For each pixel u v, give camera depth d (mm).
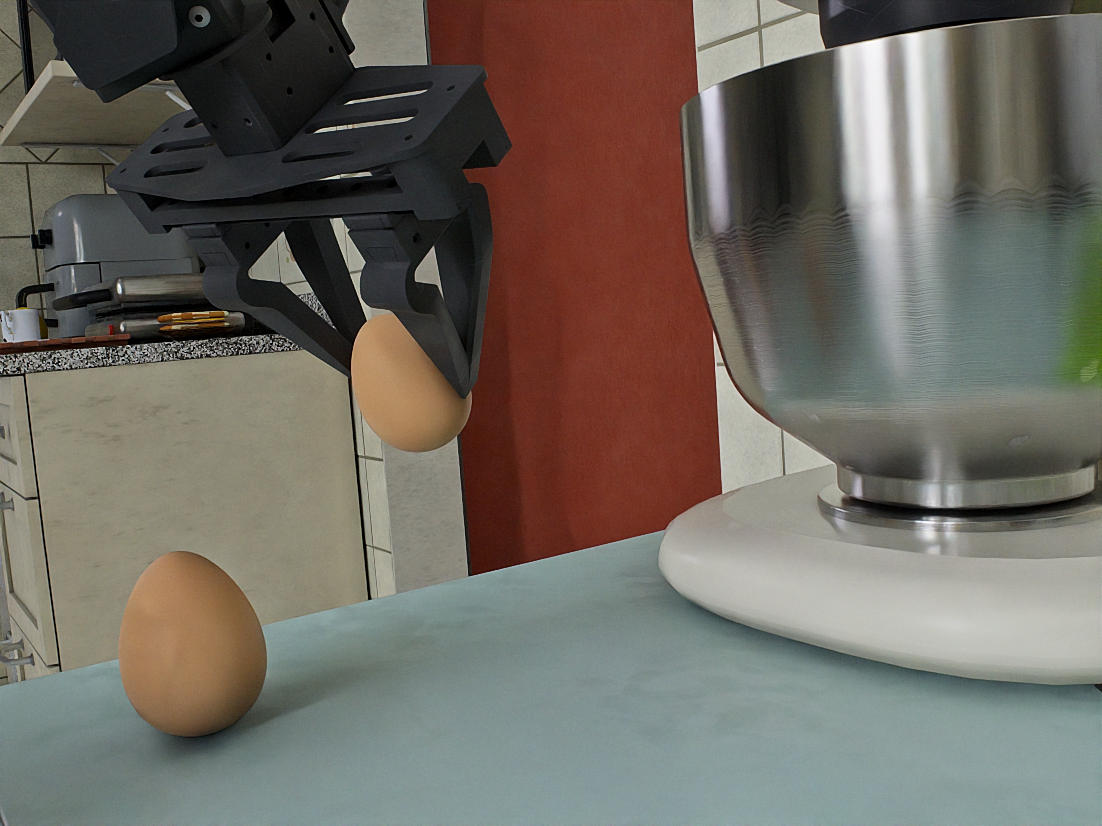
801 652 341
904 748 263
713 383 2442
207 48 294
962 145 286
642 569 466
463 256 350
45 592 1531
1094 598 280
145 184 339
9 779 281
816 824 228
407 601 441
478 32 2033
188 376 1644
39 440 1518
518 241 2106
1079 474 350
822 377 330
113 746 301
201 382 1657
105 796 267
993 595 289
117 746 301
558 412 2180
